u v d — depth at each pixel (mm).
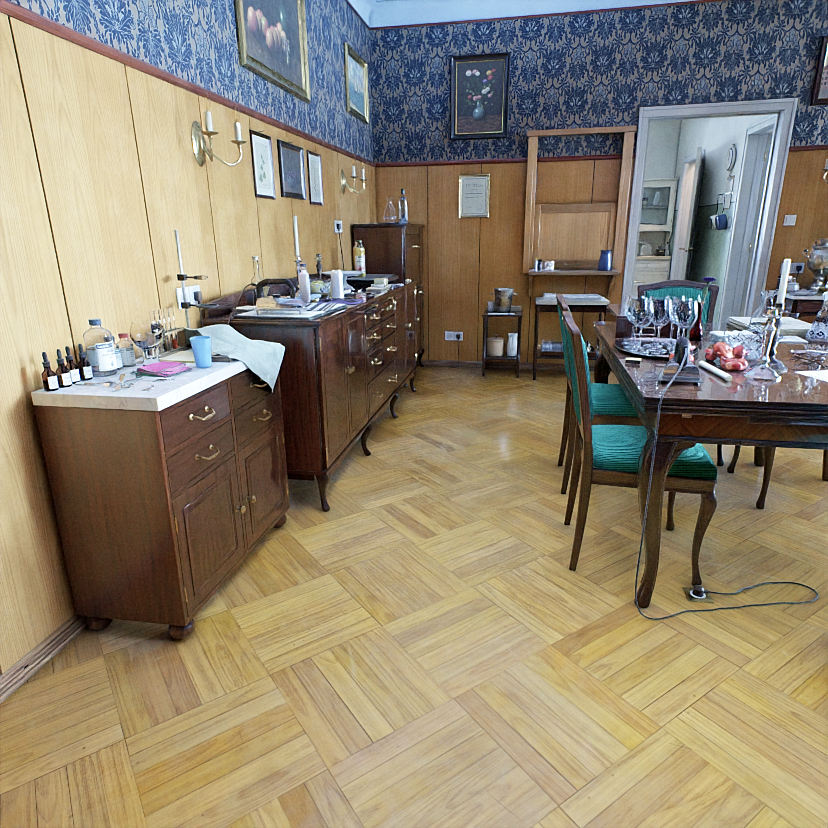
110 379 1849
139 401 1668
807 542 2484
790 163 4794
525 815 1341
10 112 1658
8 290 1668
